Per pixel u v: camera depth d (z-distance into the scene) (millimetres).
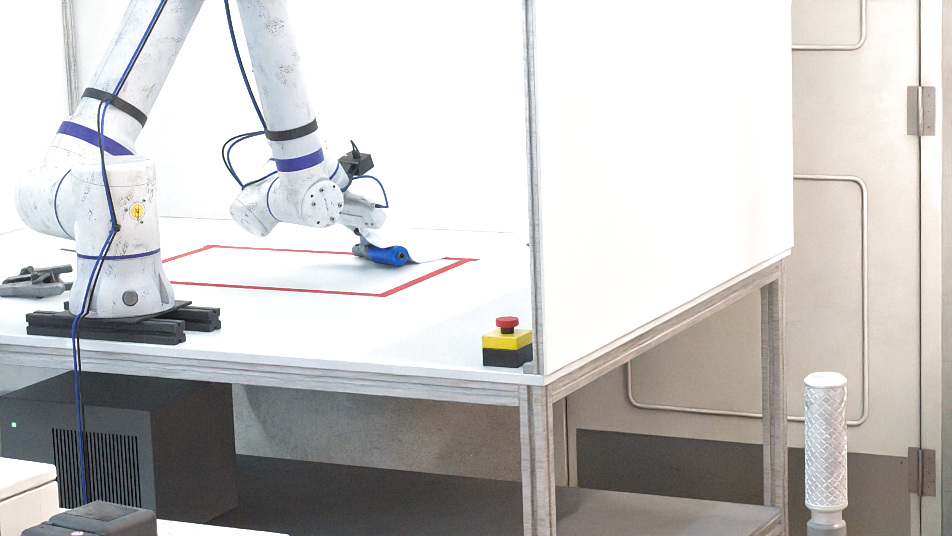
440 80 5375
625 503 5200
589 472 5741
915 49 5183
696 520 5052
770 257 4925
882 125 5248
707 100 4541
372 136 5482
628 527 5019
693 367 5565
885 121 5243
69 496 5092
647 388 5630
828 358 5406
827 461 3448
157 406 4987
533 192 3873
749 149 4774
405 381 4056
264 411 6148
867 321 5346
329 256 5142
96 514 3071
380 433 5998
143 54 4500
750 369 5499
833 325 5386
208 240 5413
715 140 4592
